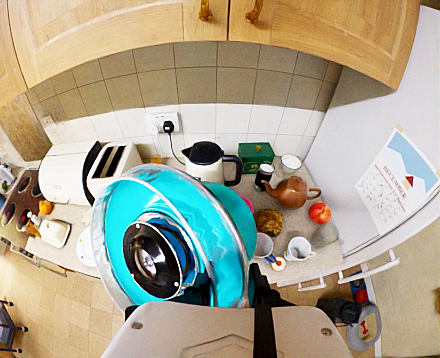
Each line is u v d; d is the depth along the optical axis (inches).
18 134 21.81
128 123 25.87
